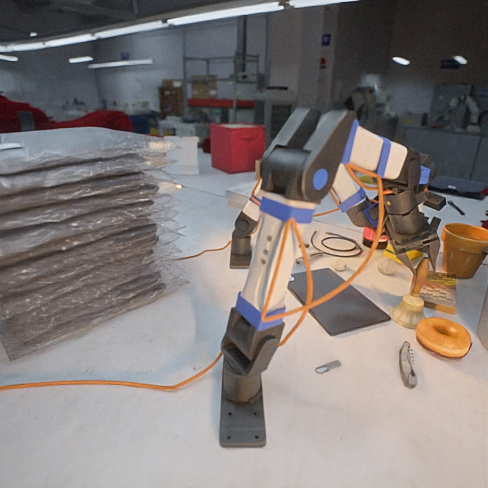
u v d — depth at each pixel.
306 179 0.412
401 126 9.503
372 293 0.859
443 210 1.518
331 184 0.445
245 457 0.461
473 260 0.901
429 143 6.025
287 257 0.477
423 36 8.862
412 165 0.567
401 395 0.565
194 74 9.386
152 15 2.907
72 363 0.612
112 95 12.048
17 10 10.078
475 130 5.621
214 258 1.017
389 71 9.672
